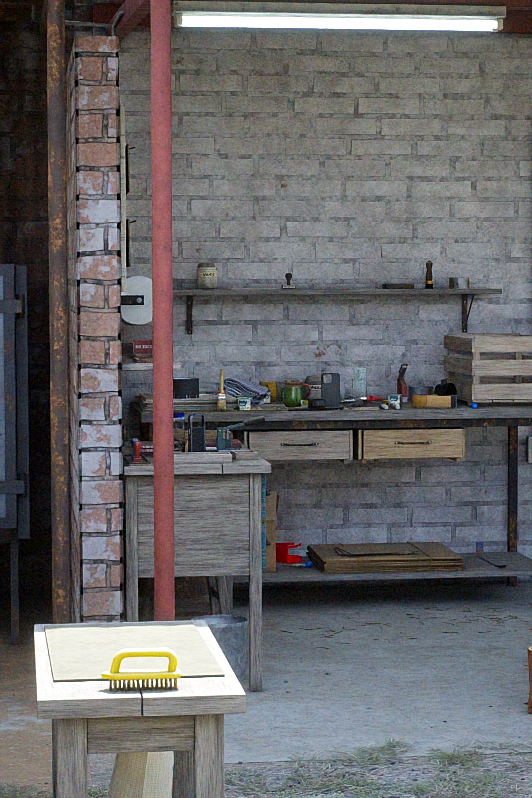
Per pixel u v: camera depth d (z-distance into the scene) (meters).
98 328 6.294
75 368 6.529
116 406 6.317
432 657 7.067
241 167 8.527
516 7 7.112
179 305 8.529
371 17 7.042
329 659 7.037
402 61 8.594
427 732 5.889
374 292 8.415
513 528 8.699
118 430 6.323
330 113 8.568
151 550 6.417
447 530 8.750
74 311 6.669
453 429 7.987
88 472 6.318
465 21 7.052
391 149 8.610
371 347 8.654
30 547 8.506
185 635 4.466
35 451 8.487
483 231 8.688
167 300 5.551
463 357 8.562
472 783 5.292
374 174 8.607
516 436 8.675
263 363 8.597
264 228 8.557
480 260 8.696
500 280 8.713
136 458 6.394
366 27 7.081
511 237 8.709
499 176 8.684
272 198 8.555
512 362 8.100
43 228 8.430
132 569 6.407
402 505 8.720
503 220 8.700
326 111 8.562
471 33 8.628
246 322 8.575
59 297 6.143
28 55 8.376
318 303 8.614
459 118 8.644
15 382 7.155
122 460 6.339
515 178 8.695
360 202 8.607
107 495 6.331
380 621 7.822
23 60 8.375
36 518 8.504
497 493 8.770
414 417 7.932
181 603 7.356
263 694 6.443
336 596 8.448
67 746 3.855
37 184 8.414
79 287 6.285
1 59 8.362
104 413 6.313
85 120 6.247
